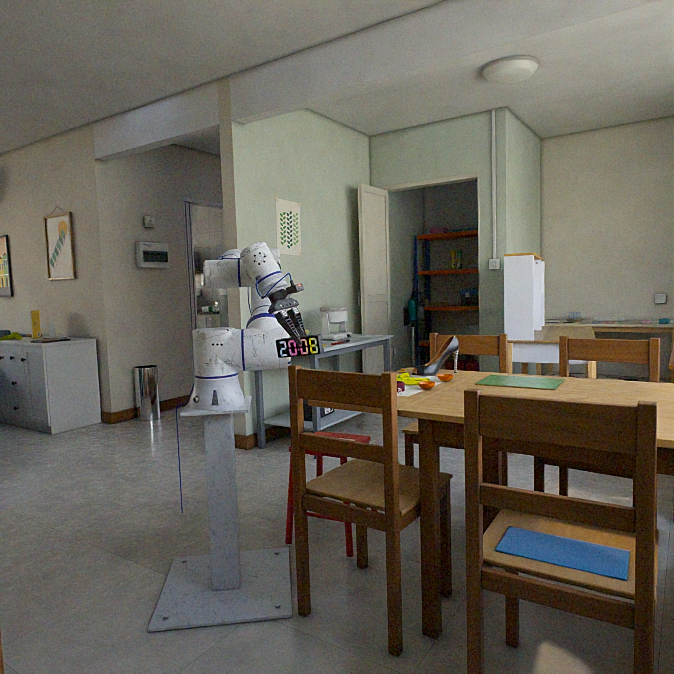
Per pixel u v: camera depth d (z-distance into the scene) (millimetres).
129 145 4252
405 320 5863
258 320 2011
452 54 2748
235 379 1959
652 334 5058
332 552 2287
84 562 2270
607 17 2369
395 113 4511
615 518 1131
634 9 2306
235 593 1974
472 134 4604
